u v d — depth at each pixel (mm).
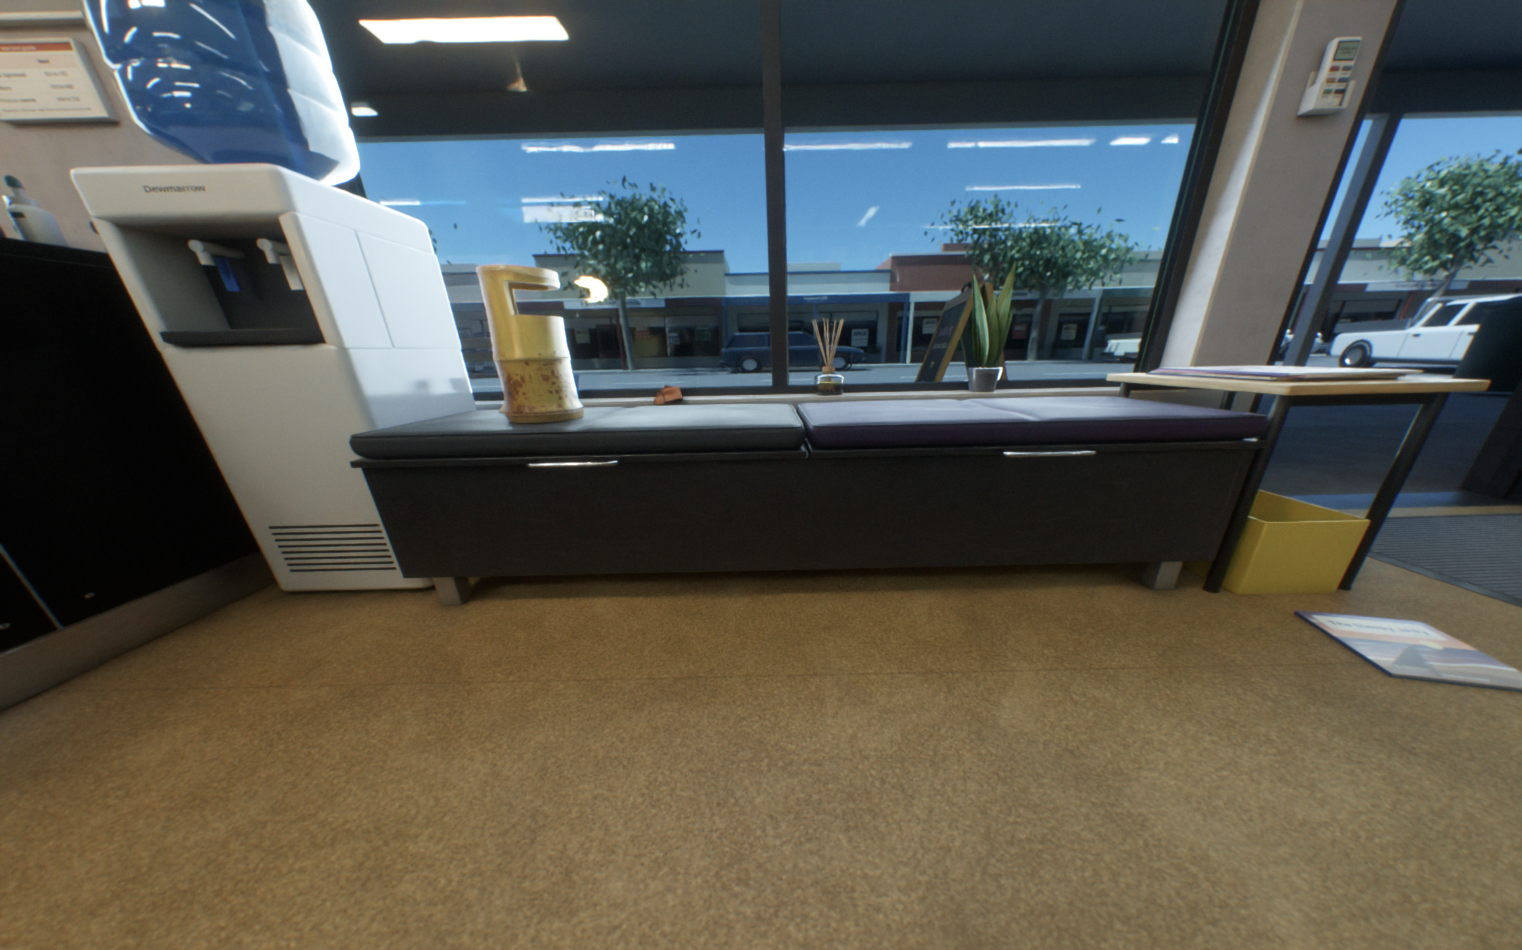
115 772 546
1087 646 735
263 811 494
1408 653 691
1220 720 585
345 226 781
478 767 542
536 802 497
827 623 813
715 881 419
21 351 674
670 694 651
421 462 752
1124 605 848
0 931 394
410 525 808
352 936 385
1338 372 756
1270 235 1046
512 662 727
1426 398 750
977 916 389
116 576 763
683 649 750
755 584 956
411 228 928
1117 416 749
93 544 739
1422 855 427
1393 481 805
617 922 390
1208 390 1177
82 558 726
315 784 525
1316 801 480
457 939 381
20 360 673
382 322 848
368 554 908
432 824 476
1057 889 407
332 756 561
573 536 818
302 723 614
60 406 710
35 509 682
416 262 938
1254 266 1070
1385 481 815
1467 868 416
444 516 802
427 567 840
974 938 375
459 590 895
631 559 836
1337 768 516
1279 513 963
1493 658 677
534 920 393
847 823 468
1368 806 473
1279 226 1039
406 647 772
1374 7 899
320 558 910
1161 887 407
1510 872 412
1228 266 1069
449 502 792
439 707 637
